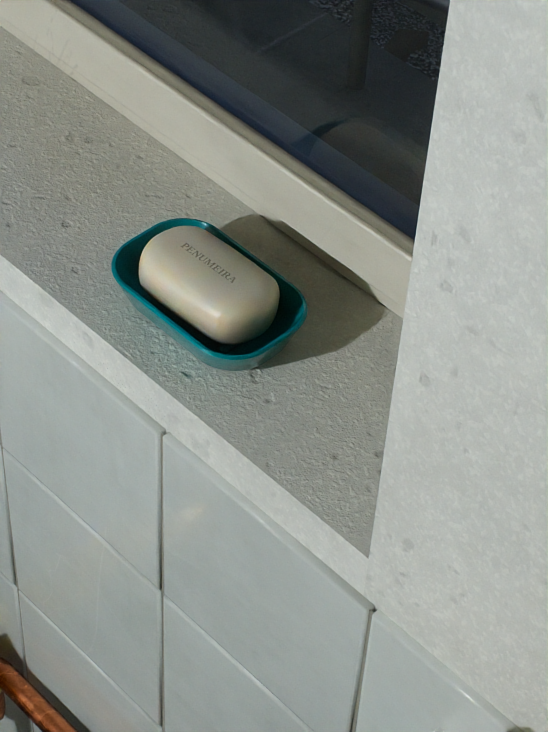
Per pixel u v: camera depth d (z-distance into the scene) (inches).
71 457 38.59
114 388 35.47
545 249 23.25
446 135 23.57
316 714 35.84
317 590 32.94
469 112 22.98
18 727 52.27
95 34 37.45
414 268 25.67
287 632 34.88
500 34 21.80
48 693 48.45
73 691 46.76
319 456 32.90
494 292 24.54
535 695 29.36
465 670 30.70
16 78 40.57
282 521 33.03
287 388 34.09
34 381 37.95
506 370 25.27
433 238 24.96
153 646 40.74
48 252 36.50
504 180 23.15
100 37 37.38
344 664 33.69
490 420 26.22
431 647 31.20
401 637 31.52
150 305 34.20
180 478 34.94
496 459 26.63
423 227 25.00
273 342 33.64
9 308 36.98
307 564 32.70
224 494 33.82
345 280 36.32
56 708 48.60
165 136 38.82
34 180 38.08
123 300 35.60
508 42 21.76
